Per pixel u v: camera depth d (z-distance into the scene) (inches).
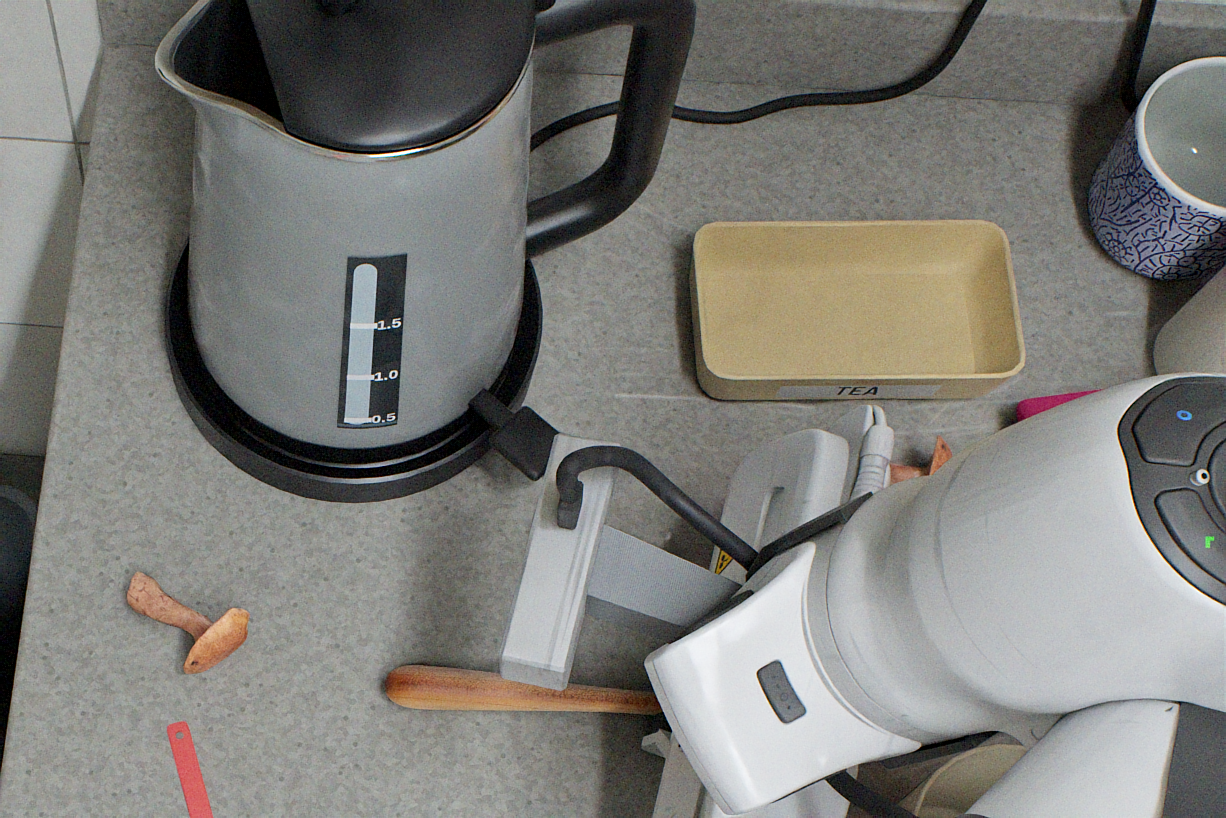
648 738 27.72
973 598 17.98
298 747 28.40
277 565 29.40
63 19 32.99
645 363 30.49
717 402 30.24
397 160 22.17
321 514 29.68
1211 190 30.82
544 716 28.51
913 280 30.82
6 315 43.98
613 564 22.69
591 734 28.40
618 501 29.68
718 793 21.39
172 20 31.88
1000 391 30.23
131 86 32.42
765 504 25.44
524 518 29.61
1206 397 16.39
